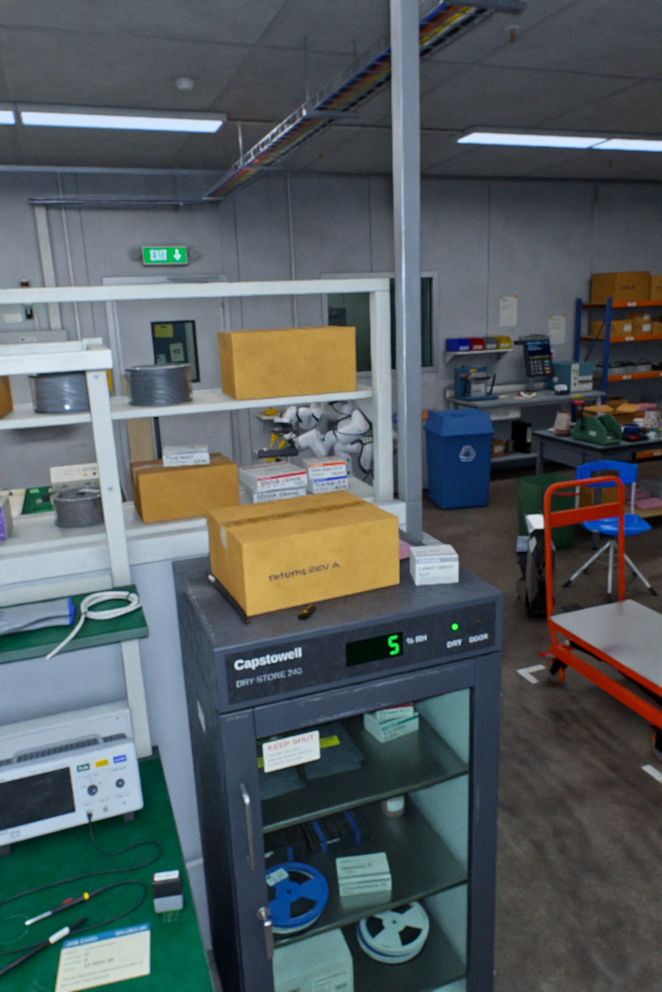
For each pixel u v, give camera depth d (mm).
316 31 3161
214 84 3843
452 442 6313
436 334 7266
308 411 4064
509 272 7400
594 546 5303
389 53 2592
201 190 6183
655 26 3266
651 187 7760
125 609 1499
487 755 1545
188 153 5491
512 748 3011
